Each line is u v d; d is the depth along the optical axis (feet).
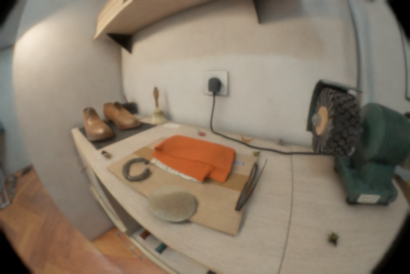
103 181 0.723
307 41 0.845
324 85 0.597
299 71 0.995
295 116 1.142
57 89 1.386
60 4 0.742
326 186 0.592
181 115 1.915
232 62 1.325
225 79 1.399
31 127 1.011
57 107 1.450
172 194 0.642
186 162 0.861
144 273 1.553
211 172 0.801
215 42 1.341
